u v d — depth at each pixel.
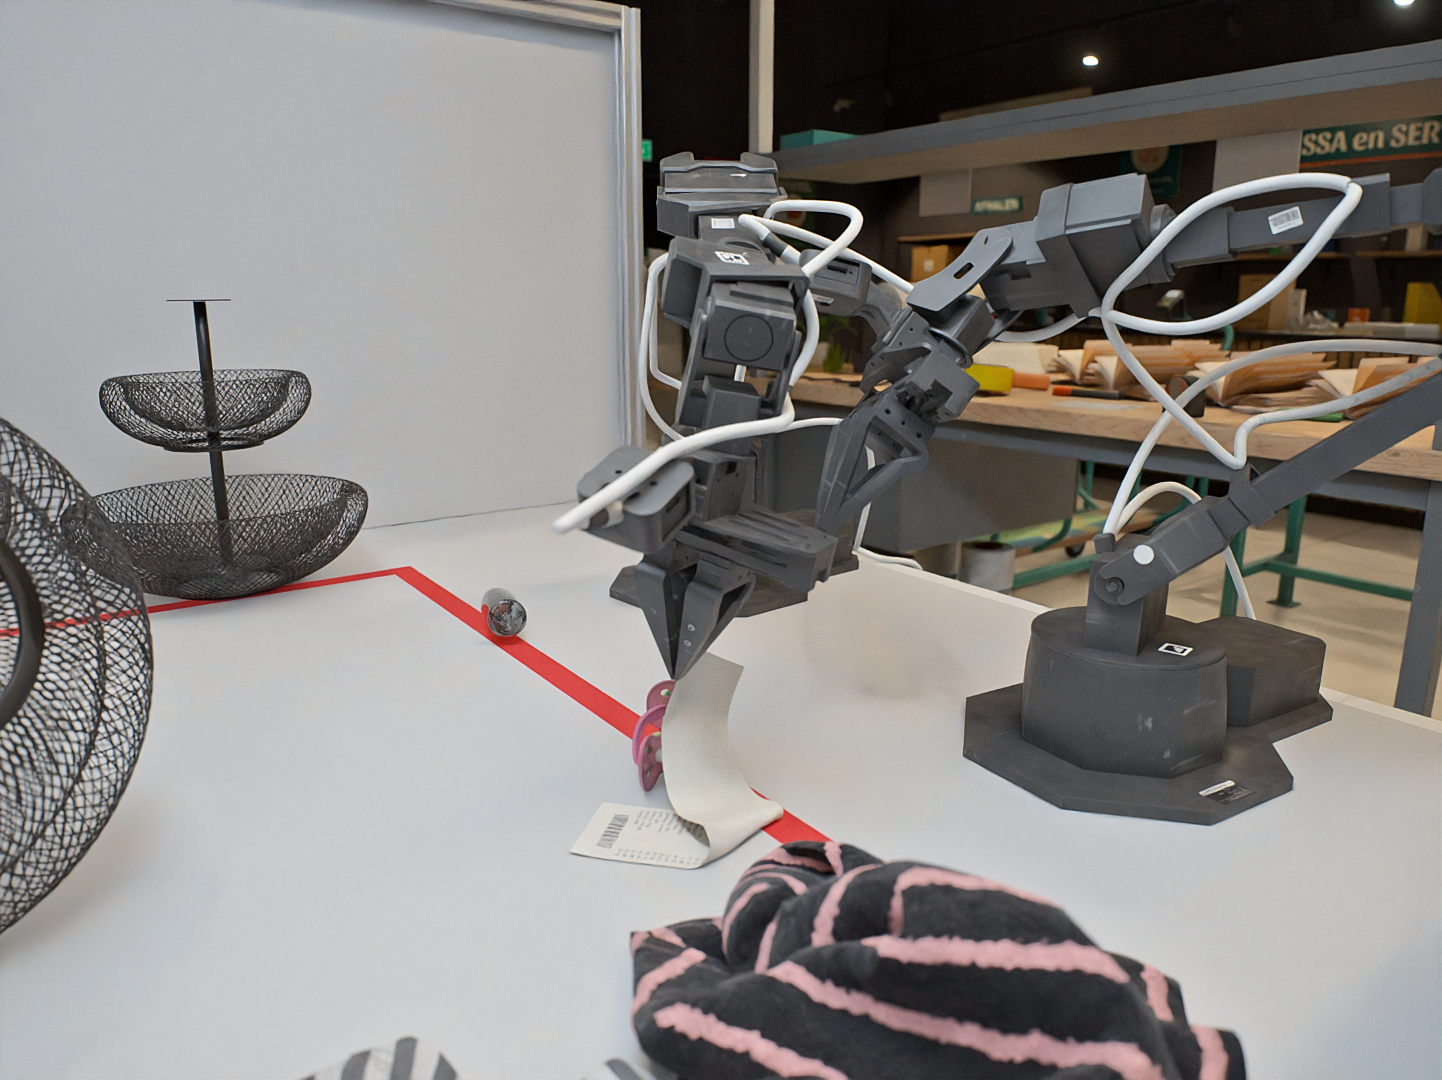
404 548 1.233
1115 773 0.626
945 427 2.054
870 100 10.185
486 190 1.348
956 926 0.339
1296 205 0.548
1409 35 6.512
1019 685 0.771
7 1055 0.397
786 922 0.396
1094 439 1.778
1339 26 6.846
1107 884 0.523
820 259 0.582
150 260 1.134
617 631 0.926
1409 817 0.587
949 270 0.654
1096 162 8.509
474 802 0.610
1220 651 0.632
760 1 2.269
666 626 0.590
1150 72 8.005
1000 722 0.704
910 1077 0.337
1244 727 0.693
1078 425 1.755
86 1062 0.395
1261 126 1.634
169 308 1.154
